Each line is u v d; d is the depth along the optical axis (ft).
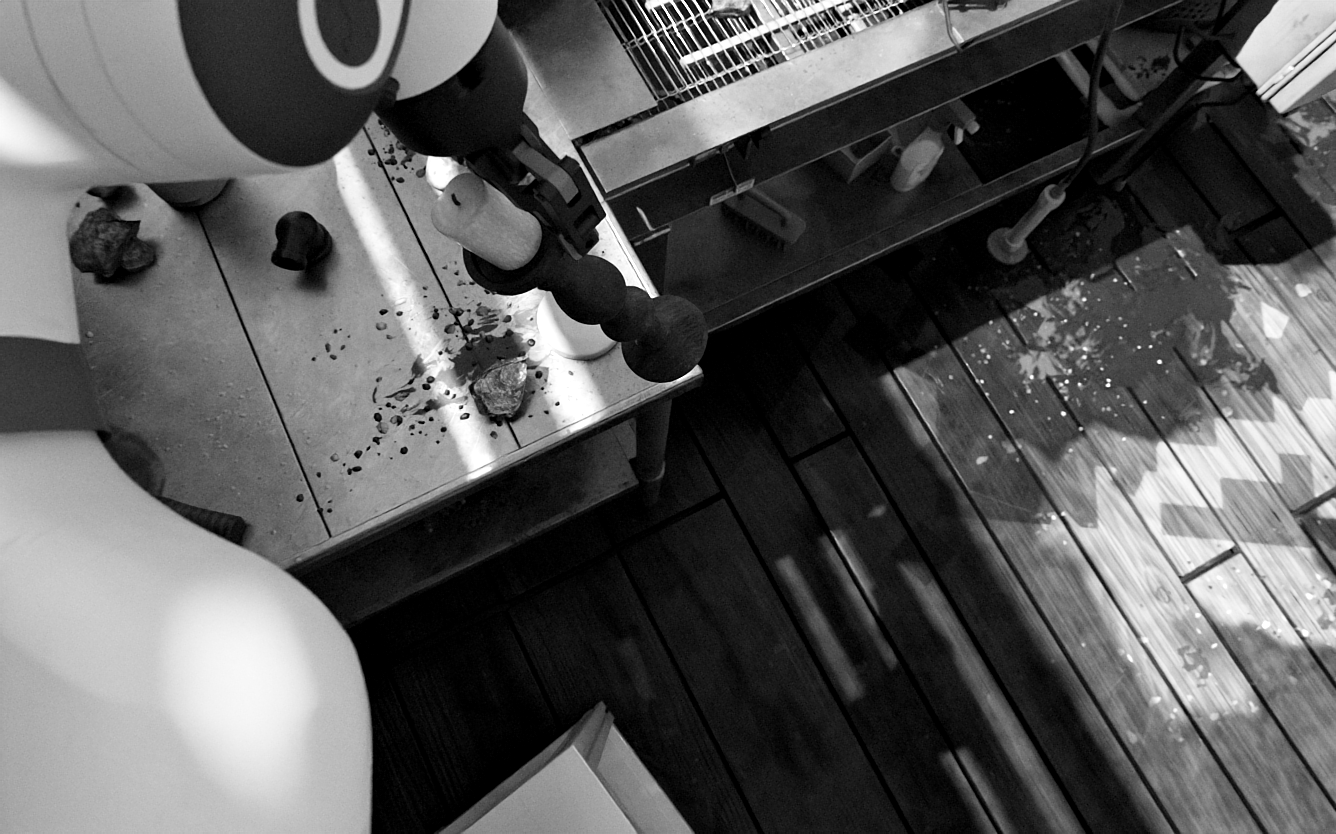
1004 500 6.004
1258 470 6.141
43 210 1.026
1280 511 6.059
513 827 2.947
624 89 3.378
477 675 5.531
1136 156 6.869
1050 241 6.613
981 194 5.895
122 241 2.987
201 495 2.849
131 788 0.747
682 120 3.342
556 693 5.518
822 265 5.690
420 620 5.616
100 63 0.798
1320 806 5.499
